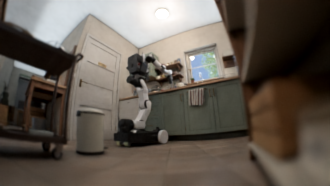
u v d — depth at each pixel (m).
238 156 0.673
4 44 0.357
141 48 3.755
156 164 0.693
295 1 0.147
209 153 0.894
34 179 0.235
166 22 2.828
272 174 0.182
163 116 2.245
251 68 0.476
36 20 1.817
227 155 0.749
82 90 2.025
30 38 0.452
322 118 0.085
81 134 0.858
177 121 2.115
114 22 2.642
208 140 1.782
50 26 2.186
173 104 2.218
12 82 3.064
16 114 3.125
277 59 0.392
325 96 0.180
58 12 1.906
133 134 1.487
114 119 2.585
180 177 0.470
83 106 1.996
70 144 1.249
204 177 0.443
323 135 0.083
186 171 0.544
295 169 0.148
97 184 0.358
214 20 2.755
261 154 0.318
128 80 1.820
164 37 3.372
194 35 3.020
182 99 2.156
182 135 2.073
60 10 1.879
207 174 0.472
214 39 2.754
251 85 0.627
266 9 0.192
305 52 0.317
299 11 0.167
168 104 2.261
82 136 0.854
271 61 0.410
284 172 0.157
